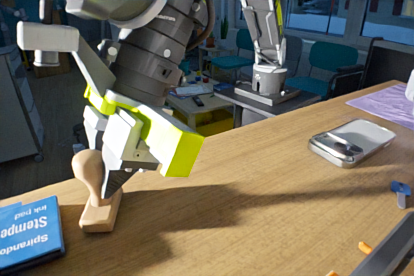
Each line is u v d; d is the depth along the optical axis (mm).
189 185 289
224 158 337
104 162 209
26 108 1636
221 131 1897
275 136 391
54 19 4370
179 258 206
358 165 320
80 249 211
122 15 154
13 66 1532
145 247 215
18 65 1688
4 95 1523
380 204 256
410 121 438
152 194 275
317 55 2148
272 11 447
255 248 214
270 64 665
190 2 181
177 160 157
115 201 242
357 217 241
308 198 268
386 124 429
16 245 192
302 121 438
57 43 148
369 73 1604
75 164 205
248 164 325
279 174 306
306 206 258
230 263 202
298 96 694
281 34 557
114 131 192
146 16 158
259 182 293
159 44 186
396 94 575
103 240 220
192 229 233
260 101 657
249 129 412
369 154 326
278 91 672
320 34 2489
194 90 1892
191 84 2060
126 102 188
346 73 1490
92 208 231
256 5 450
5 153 1679
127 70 188
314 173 307
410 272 182
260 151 352
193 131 167
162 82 201
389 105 506
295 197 270
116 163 187
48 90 3430
